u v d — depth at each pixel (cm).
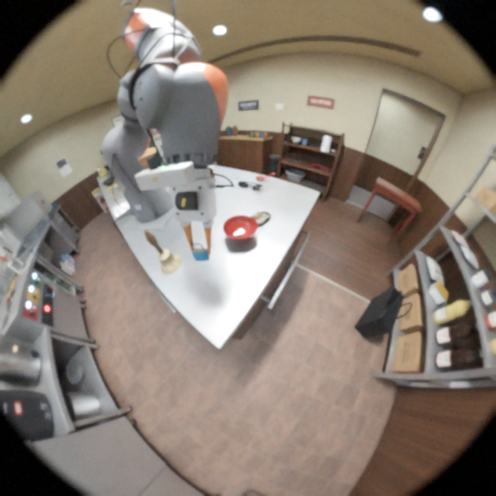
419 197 115.4
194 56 12.1
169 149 16.6
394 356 56.0
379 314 70.4
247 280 38.4
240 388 69.4
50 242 98.2
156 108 10.8
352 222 184.0
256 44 76.7
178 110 12.7
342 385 62.1
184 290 36.3
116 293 113.7
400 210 157.4
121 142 30.3
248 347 90.1
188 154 17.4
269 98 167.6
